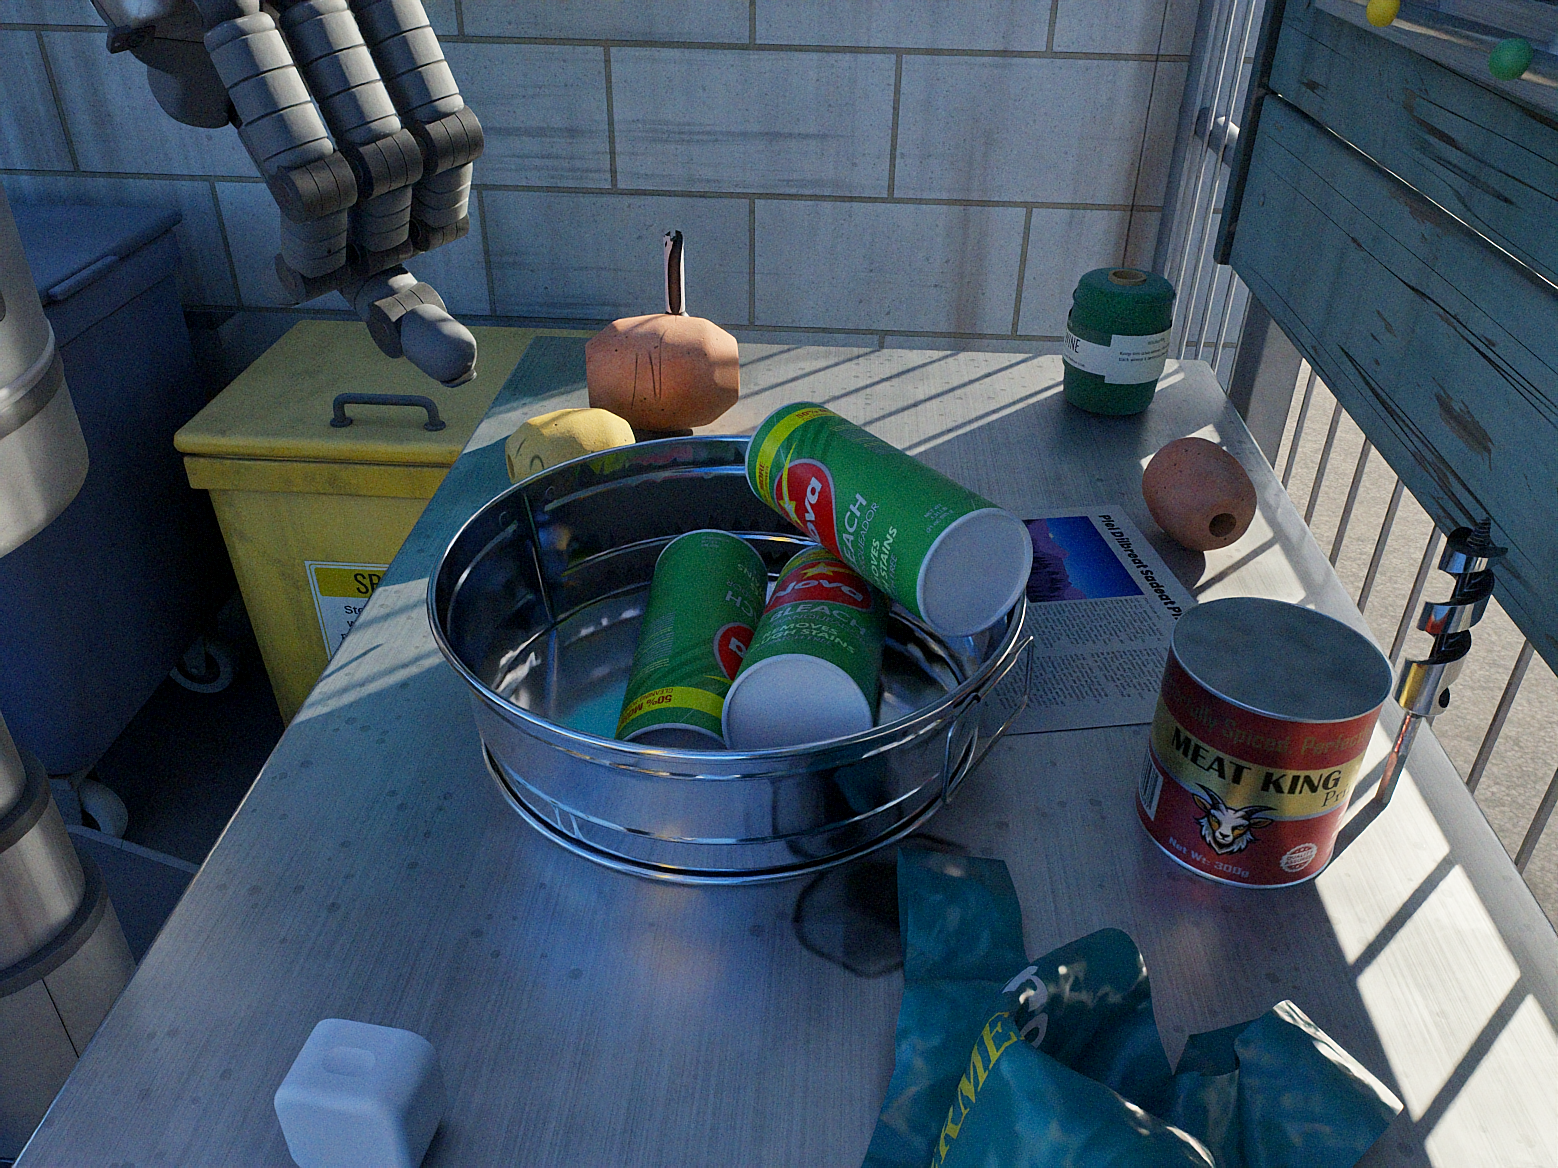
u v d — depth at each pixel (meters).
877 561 0.591
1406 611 0.951
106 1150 0.446
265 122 0.538
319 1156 0.428
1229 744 0.531
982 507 0.566
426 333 0.621
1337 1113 0.431
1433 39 0.717
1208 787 0.547
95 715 1.610
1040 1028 0.415
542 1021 0.496
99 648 1.612
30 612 1.486
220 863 0.567
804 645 0.534
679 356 0.905
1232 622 0.570
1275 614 0.577
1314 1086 0.437
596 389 0.915
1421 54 0.752
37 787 0.963
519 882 0.560
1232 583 0.788
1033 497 0.882
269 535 1.600
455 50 1.716
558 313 1.915
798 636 0.545
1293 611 0.579
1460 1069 0.484
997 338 1.895
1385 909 0.554
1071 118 1.717
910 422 0.986
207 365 1.997
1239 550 0.823
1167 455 0.815
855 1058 0.484
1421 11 0.592
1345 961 0.529
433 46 0.585
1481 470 0.658
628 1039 0.490
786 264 1.852
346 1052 0.425
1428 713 0.572
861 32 1.673
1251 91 1.042
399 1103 0.414
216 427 1.530
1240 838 0.550
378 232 0.602
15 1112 1.023
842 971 0.520
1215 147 1.525
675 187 1.800
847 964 0.523
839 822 0.552
